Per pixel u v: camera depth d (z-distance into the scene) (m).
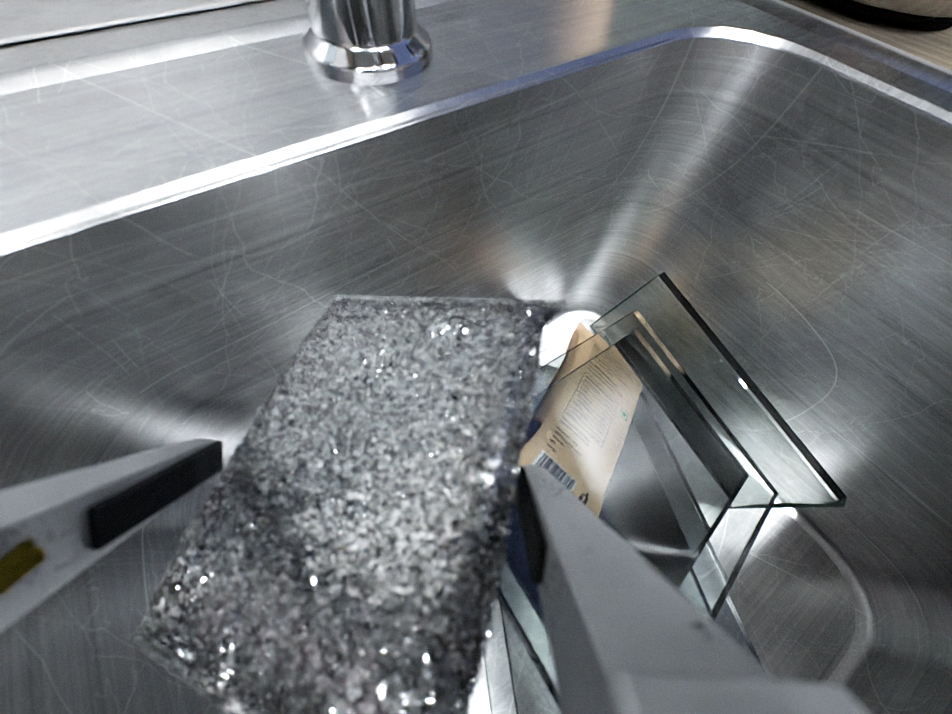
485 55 0.148
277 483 0.090
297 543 0.079
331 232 0.142
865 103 0.158
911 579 0.231
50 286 0.102
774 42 0.171
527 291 0.286
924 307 0.171
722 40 0.176
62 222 0.095
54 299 0.105
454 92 0.133
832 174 0.177
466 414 0.085
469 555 0.069
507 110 0.146
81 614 0.112
